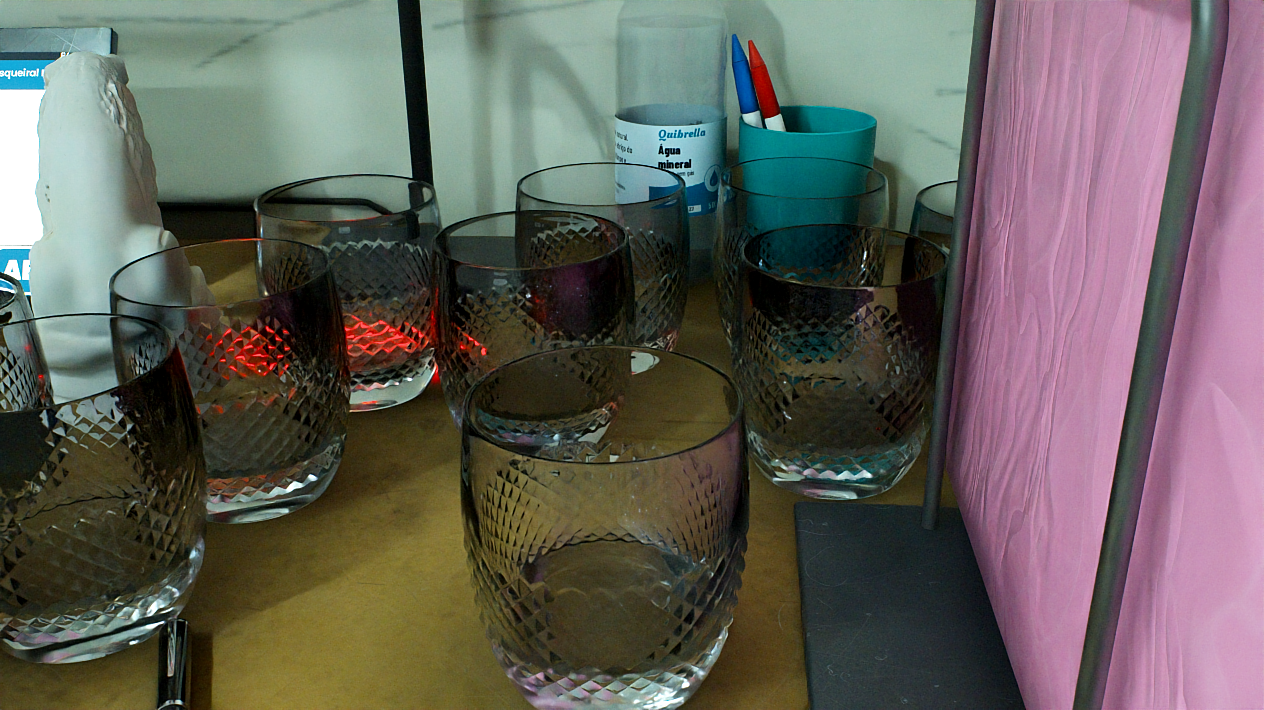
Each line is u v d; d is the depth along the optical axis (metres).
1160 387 0.213
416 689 0.366
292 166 0.790
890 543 0.429
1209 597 0.204
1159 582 0.227
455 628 0.395
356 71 0.761
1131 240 0.248
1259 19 0.190
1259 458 0.189
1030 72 0.337
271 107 0.775
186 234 0.816
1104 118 0.268
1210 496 0.204
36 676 0.373
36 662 0.380
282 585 0.419
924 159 0.752
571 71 0.749
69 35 0.641
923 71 0.731
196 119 0.783
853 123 0.702
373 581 0.421
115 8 0.758
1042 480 0.312
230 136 0.785
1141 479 0.221
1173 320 0.208
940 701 0.349
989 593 0.376
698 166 0.672
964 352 0.420
